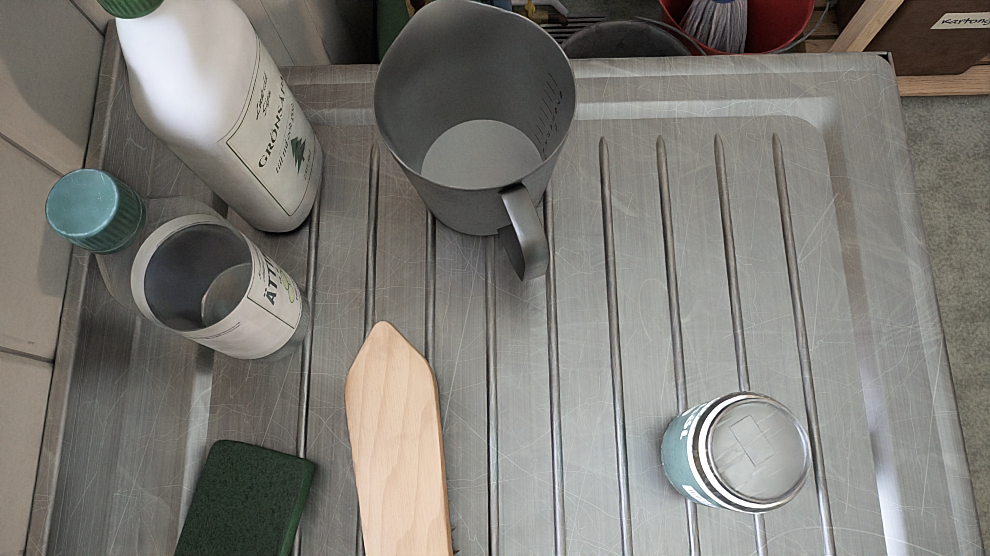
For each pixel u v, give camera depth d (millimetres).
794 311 521
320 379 517
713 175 553
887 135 552
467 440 503
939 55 1422
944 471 484
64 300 461
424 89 503
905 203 535
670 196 549
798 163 554
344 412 510
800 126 563
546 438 502
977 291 1430
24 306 426
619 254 537
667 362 515
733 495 383
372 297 530
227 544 455
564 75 451
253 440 506
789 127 562
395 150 471
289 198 502
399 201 553
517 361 517
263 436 507
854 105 559
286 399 513
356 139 568
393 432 458
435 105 527
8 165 414
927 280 519
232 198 476
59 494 433
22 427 422
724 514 486
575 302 528
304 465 472
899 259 525
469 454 500
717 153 555
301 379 515
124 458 498
